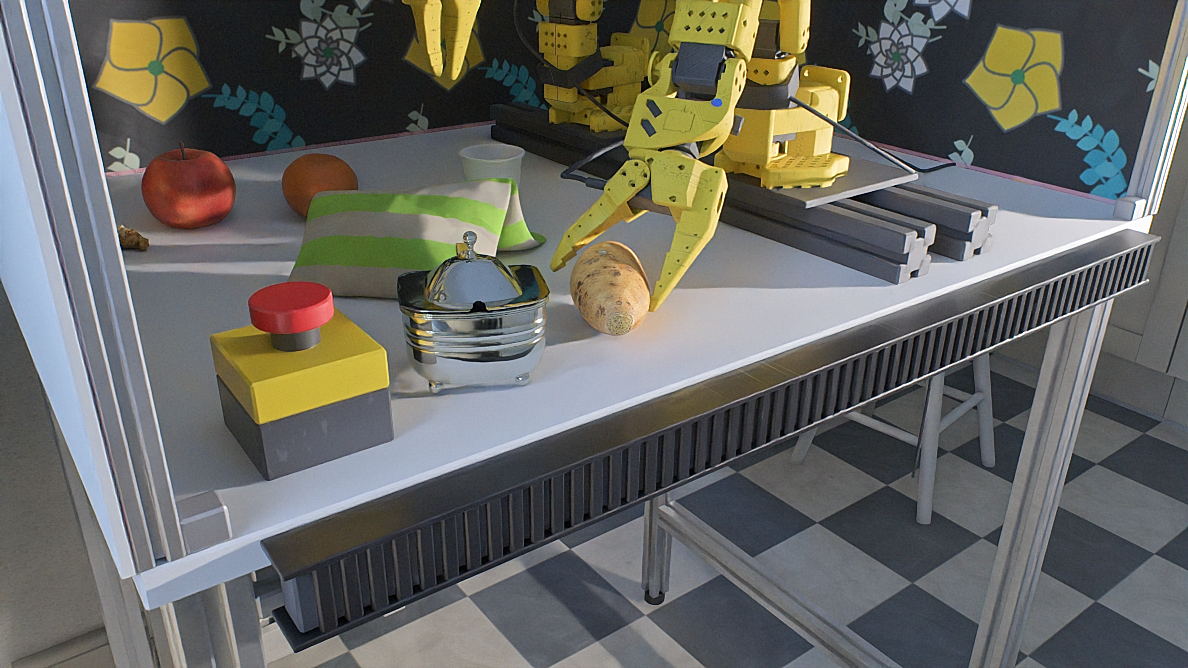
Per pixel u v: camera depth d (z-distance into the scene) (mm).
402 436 491
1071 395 919
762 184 761
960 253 736
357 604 425
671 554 1795
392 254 648
